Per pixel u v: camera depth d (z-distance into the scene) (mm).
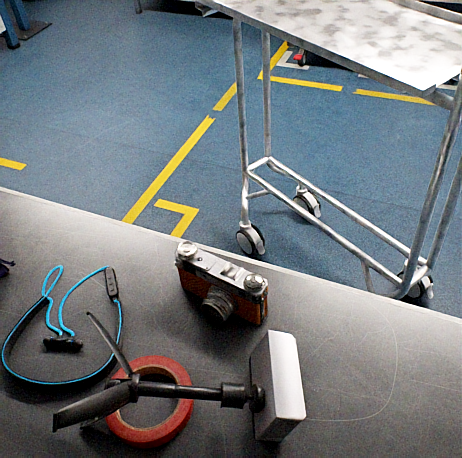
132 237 792
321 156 2284
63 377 621
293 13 1241
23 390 612
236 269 637
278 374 529
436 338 622
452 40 1072
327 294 683
